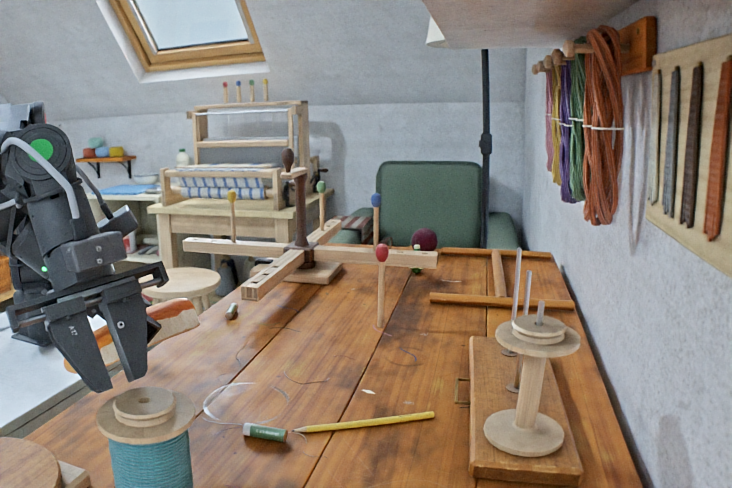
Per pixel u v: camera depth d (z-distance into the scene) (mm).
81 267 416
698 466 370
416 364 737
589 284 850
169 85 3008
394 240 2391
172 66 3010
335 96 2699
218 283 2077
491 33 900
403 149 2631
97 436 610
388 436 574
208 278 2114
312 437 587
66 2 2743
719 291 359
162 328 627
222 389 713
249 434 593
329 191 2716
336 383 706
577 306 944
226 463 550
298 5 2355
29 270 929
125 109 3281
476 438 510
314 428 595
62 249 445
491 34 913
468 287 1029
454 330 837
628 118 627
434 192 2311
